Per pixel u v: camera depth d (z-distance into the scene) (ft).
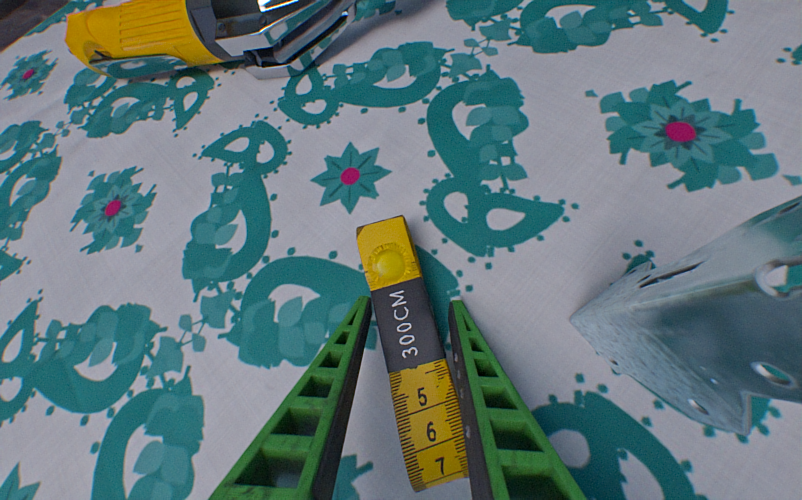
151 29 0.578
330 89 0.587
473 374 0.250
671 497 0.290
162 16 0.564
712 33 0.467
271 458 0.194
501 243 0.412
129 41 0.606
